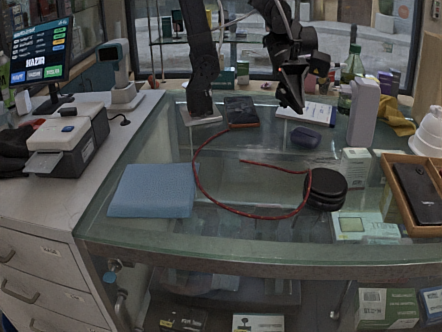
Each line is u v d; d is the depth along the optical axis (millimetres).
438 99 601
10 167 551
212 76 656
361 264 393
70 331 677
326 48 5122
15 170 566
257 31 6167
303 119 701
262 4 593
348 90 564
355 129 594
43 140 517
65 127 541
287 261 409
